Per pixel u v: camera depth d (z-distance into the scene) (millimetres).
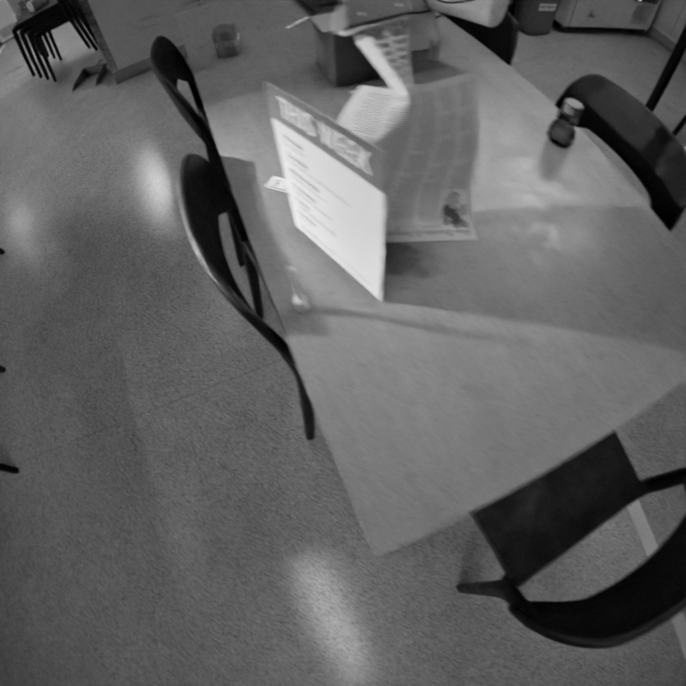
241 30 1079
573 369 604
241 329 1480
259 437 1326
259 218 743
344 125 547
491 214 726
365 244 569
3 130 2256
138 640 1063
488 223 718
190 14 1184
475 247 698
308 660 1044
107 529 1212
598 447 822
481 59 953
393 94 513
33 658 1007
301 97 892
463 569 1136
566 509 776
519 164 779
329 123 426
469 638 1047
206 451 1313
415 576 1137
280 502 1243
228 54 996
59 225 1764
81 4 1680
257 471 1283
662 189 828
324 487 1257
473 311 650
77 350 1481
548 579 1099
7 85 2608
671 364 596
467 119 592
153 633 1074
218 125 867
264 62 976
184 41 1083
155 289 1569
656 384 585
